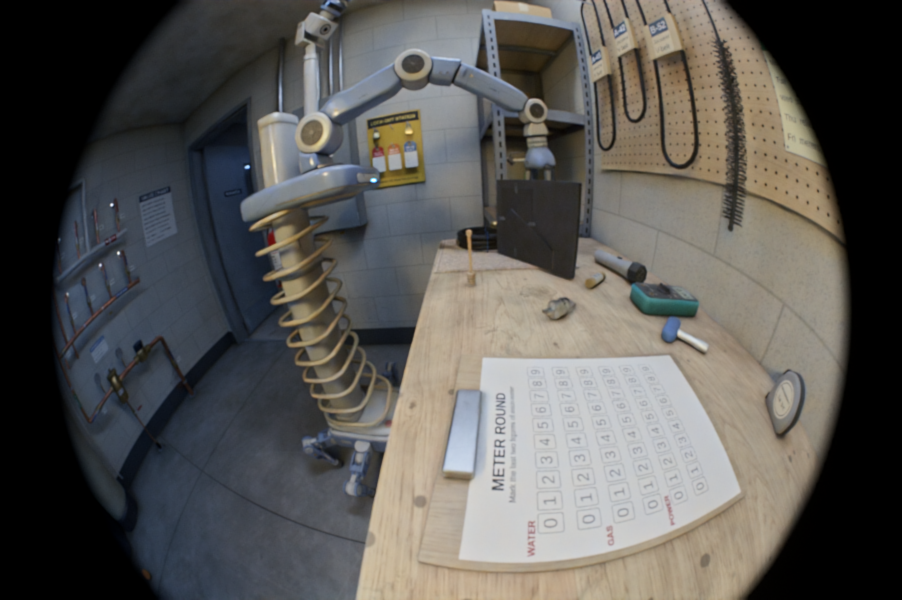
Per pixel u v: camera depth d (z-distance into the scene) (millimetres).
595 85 492
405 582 101
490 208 1308
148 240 861
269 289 2556
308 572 519
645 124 391
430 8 782
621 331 321
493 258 639
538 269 563
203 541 401
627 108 434
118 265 542
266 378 1570
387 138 1217
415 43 924
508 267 573
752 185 143
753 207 161
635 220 567
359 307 1764
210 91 793
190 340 1424
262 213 494
